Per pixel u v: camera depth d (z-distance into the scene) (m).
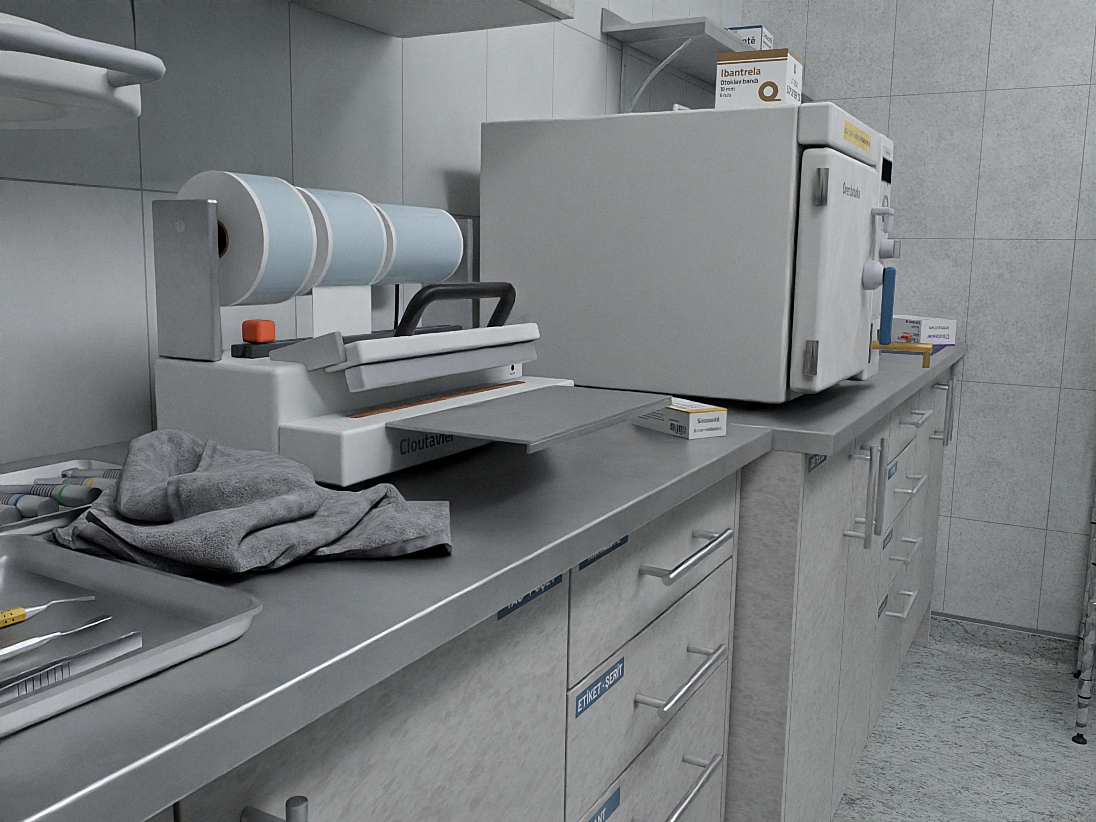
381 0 1.274
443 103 1.639
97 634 0.562
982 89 2.654
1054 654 2.741
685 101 2.599
